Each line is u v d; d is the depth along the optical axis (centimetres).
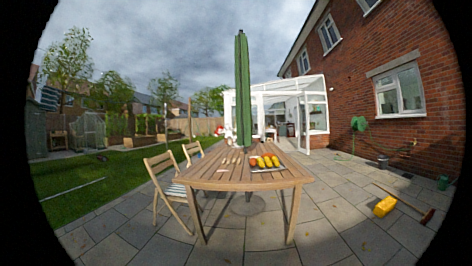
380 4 73.2
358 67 228.9
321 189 153.4
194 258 54.1
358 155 250.3
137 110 291.4
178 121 1193.0
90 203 50.5
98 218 42.6
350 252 36.6
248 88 137.3
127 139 467.8
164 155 111.2
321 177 193.2
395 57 102.5
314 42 434.7
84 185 72.9
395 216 36.6
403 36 60.8
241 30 147.4
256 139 428.7
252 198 147.8
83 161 136.3
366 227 51.9
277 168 86.2
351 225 65.4
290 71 843.8
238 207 129.9
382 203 60.3
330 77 376.6
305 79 462.0
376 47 146.7
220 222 106.8
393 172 110.1
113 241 31.3
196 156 403.2
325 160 281.5
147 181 178.9
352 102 277.9
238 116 142.2
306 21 385.6
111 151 330.0
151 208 107.4
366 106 222.2
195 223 72.8
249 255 62.8
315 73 484.3
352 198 106.4
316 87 493.5
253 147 174.4
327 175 195.4
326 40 355.5
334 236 62.3
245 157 123.2
